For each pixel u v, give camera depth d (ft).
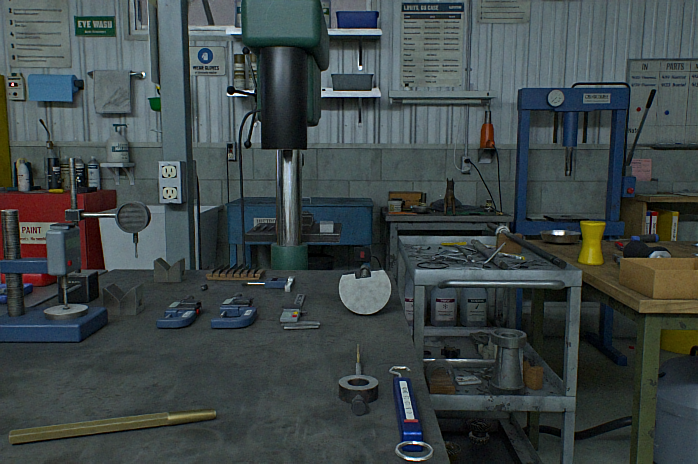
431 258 6.583
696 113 12.525
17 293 3.242
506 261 6.425
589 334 12.850
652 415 5.010
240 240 11.041
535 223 11.692
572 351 5.481
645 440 5.038
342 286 3.617
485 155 12.704
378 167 12.775
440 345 7.241
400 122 12.668
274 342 3.133
